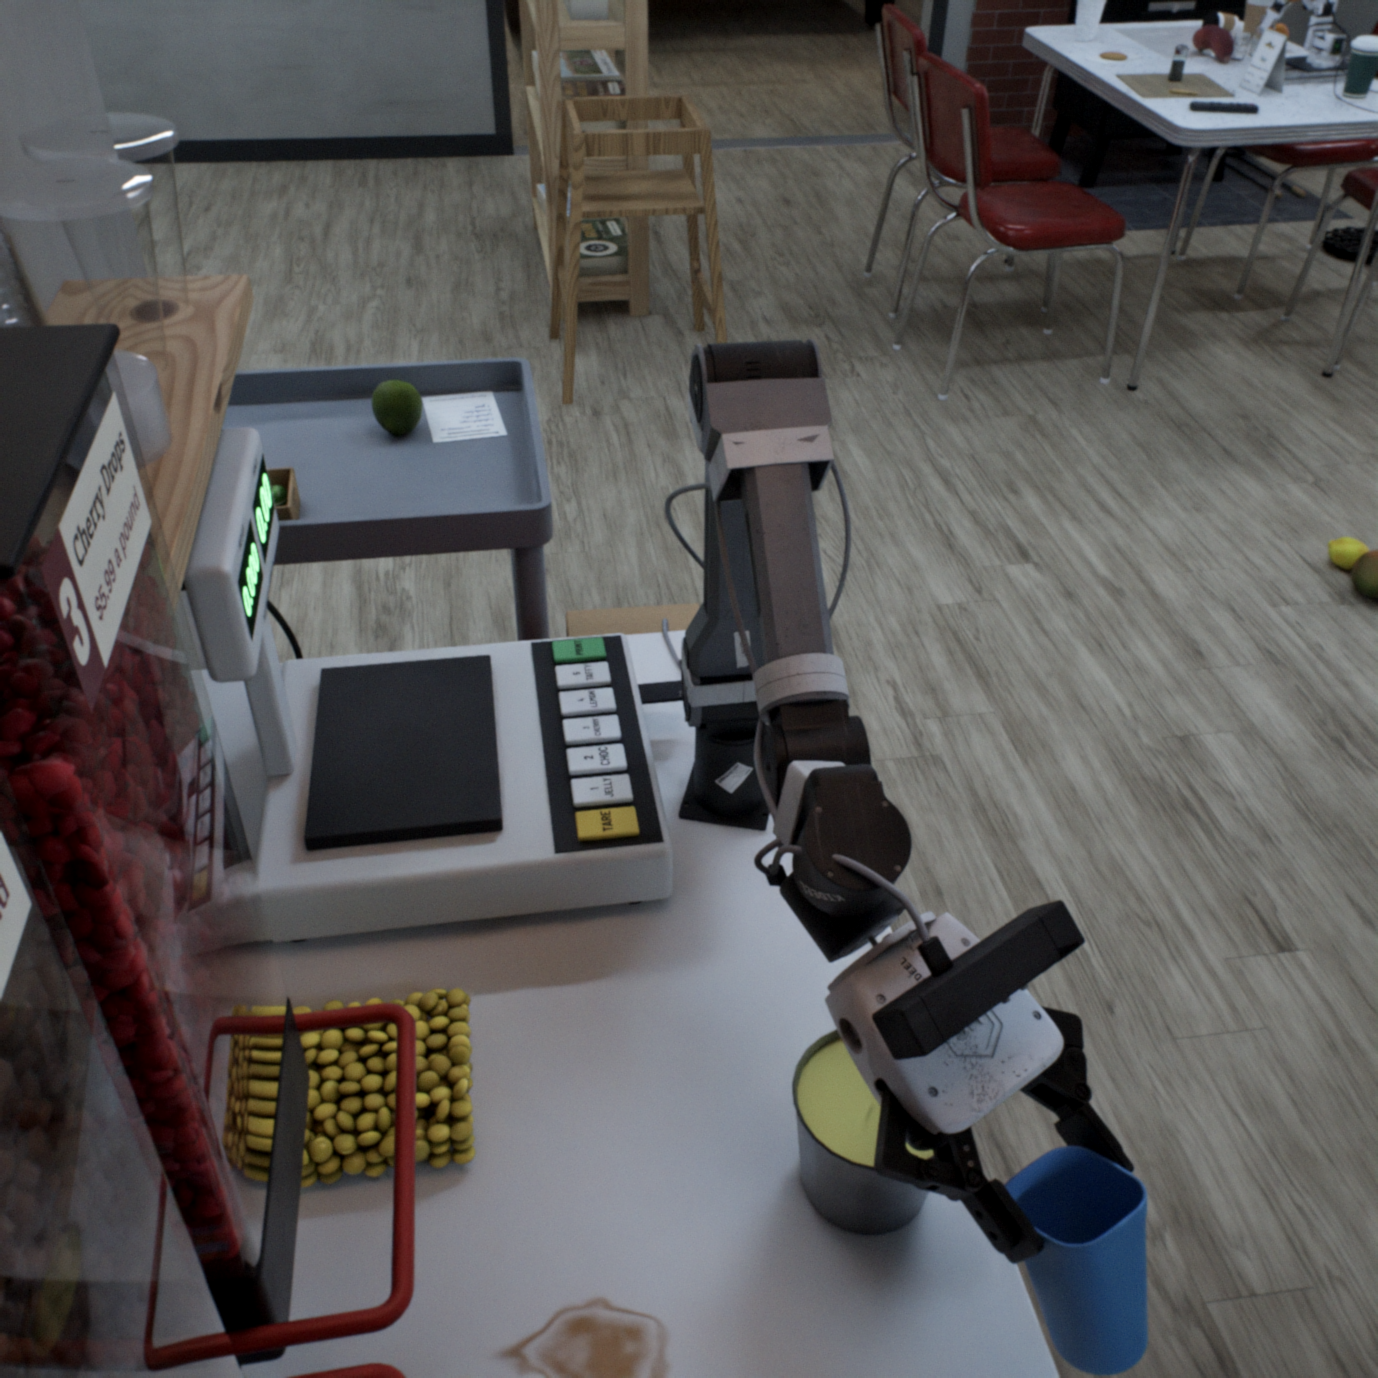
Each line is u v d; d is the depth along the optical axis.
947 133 3.613
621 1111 0.916
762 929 1.049
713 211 3.597
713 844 1.124
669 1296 0.814
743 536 0.995
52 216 1.035
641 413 3.775
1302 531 3.301
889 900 0.748
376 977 1.006
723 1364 0.782
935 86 3.590
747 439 0.846
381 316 4.298
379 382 1.982
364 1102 0.887
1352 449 3.650
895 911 0.752
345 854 1.011
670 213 3.611
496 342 4.151
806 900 0.754
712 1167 0.883
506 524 1.653
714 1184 0.873
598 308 4.382
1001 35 5.707
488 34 5.404
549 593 3.037
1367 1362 1.689
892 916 0.753
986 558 3.183
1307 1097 1.994
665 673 1.314
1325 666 2.855
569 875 1.017
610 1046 0.958
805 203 5.261
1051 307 4.203
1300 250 4.884
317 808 1.030
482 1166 0.881
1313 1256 1.797
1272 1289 1.760
